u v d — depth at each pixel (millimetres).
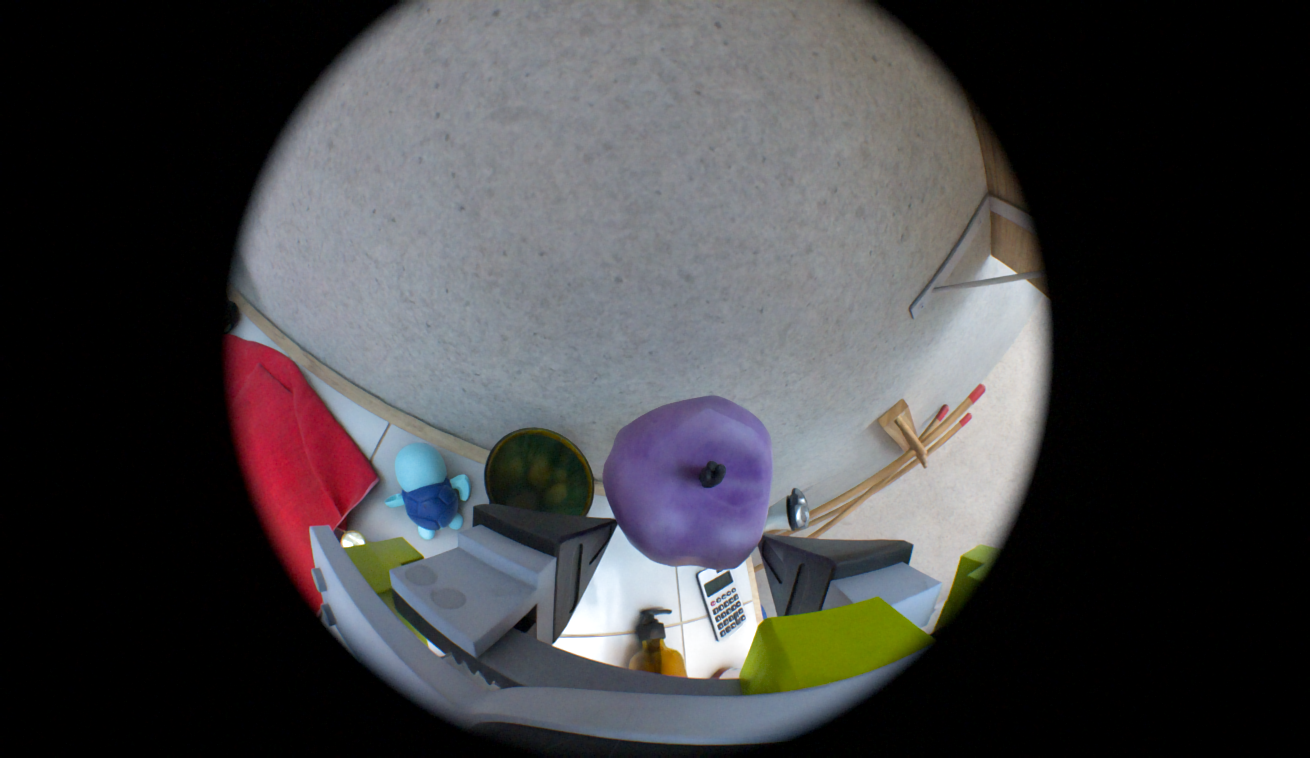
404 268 123
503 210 112
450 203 104
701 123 90
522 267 134
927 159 74
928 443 293
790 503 248
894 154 81
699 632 197
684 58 68
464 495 195
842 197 107
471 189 102
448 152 86
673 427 80
